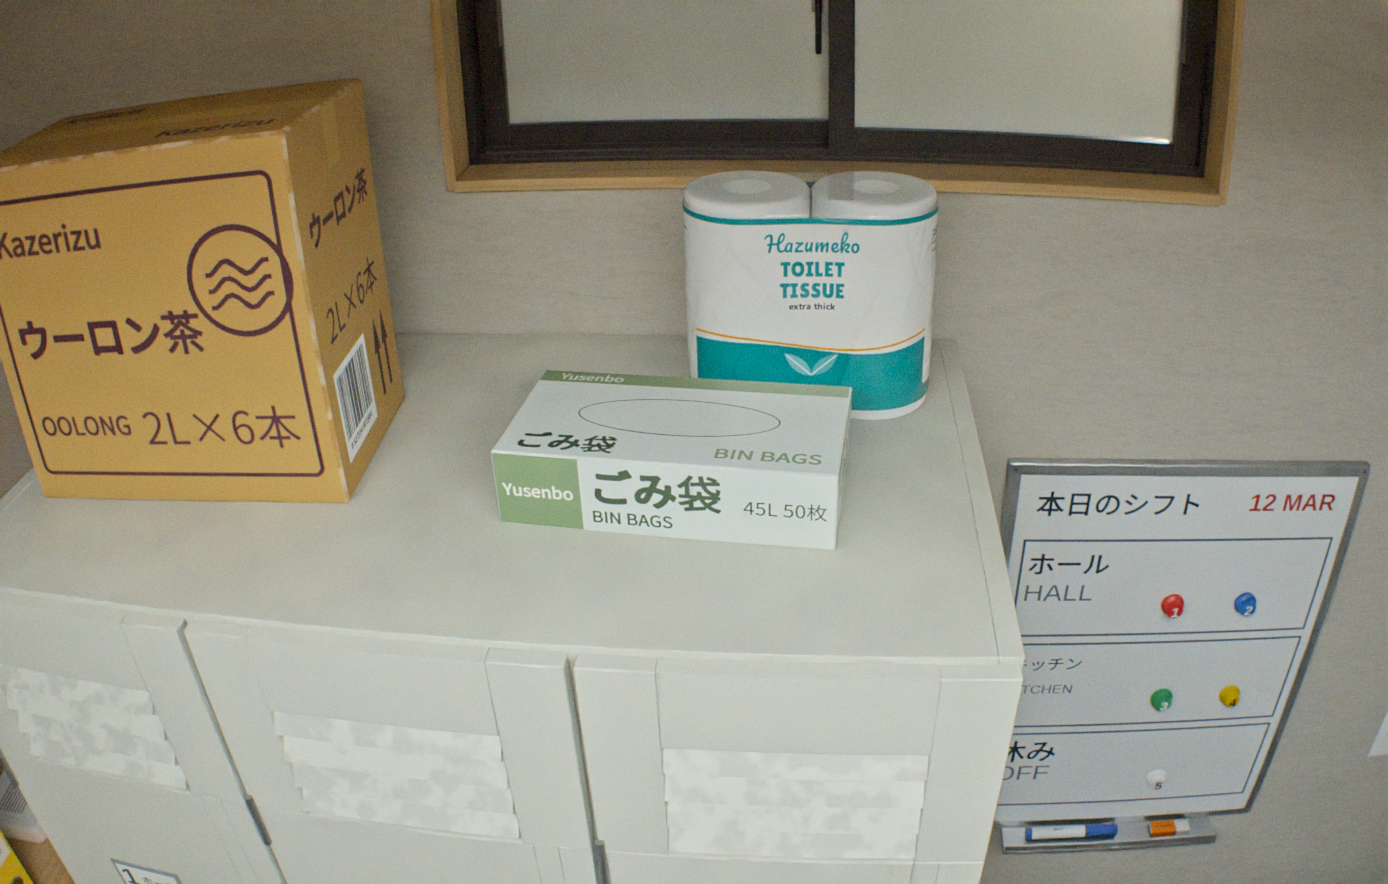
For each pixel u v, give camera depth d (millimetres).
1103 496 1201
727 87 1137
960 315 1134
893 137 1105
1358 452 1157
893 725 719
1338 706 1340
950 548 819
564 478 836
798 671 712
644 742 747
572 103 1160
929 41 1063
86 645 774
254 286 803
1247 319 1099
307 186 799
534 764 769
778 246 922
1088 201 1062
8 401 1310
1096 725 1363
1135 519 1211
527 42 1132
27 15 1053
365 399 940
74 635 771
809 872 800
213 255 791
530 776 776
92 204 771
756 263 929
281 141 750
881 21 1059
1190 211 1053
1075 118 1082
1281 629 1268
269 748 799
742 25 1105
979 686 697
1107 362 1141
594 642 737
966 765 732
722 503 820
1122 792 1420
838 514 830
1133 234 1072
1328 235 1043
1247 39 961
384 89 1075
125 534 855
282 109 815
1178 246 1072
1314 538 1201
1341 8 930
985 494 882
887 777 739
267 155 754
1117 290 1102
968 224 1087
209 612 764
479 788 797
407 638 748
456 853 832
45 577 797
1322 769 1399
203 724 797
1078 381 1155
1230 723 1347
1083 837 1435
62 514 882
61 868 1273
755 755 749
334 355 864
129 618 760
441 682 740
